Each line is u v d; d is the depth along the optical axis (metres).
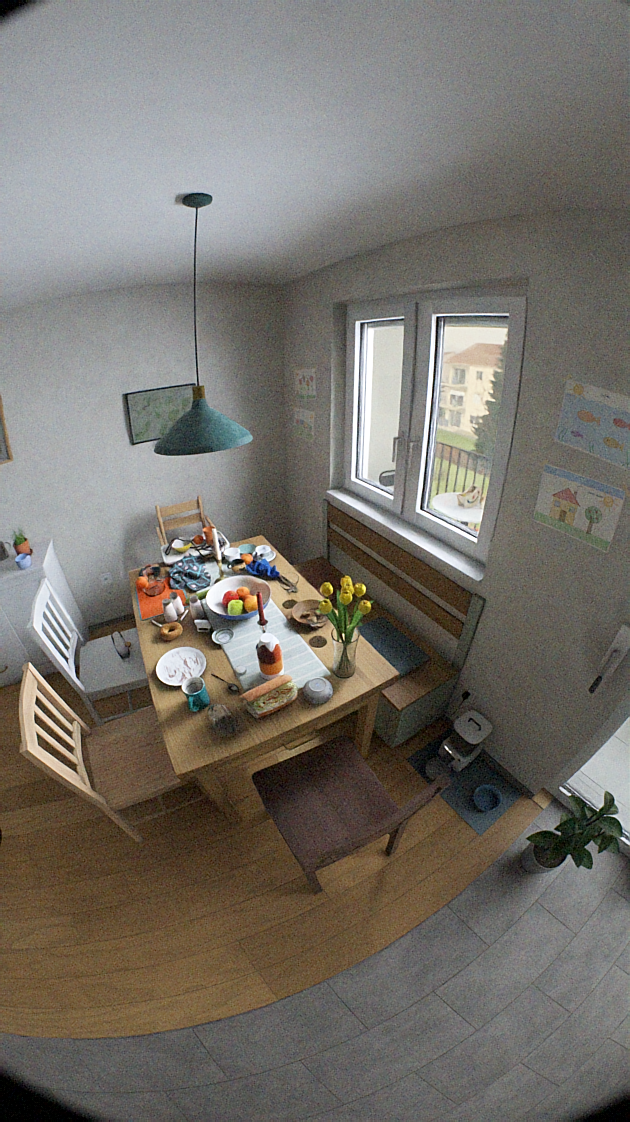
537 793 1.337
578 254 0.644
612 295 0.625
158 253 1.124
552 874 0.932
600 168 0.328
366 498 2.122
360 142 0.467
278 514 2.892
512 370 1.082
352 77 0.234
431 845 1.181
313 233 1.121
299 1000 0.538
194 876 1.001
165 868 1.005
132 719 1.273
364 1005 0.519
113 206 0.604
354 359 1.812
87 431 1.806
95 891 0.800
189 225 0.899
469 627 1.478
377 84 0.251
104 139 0.286
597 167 0.330
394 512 1.932
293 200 0.802
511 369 1.084
